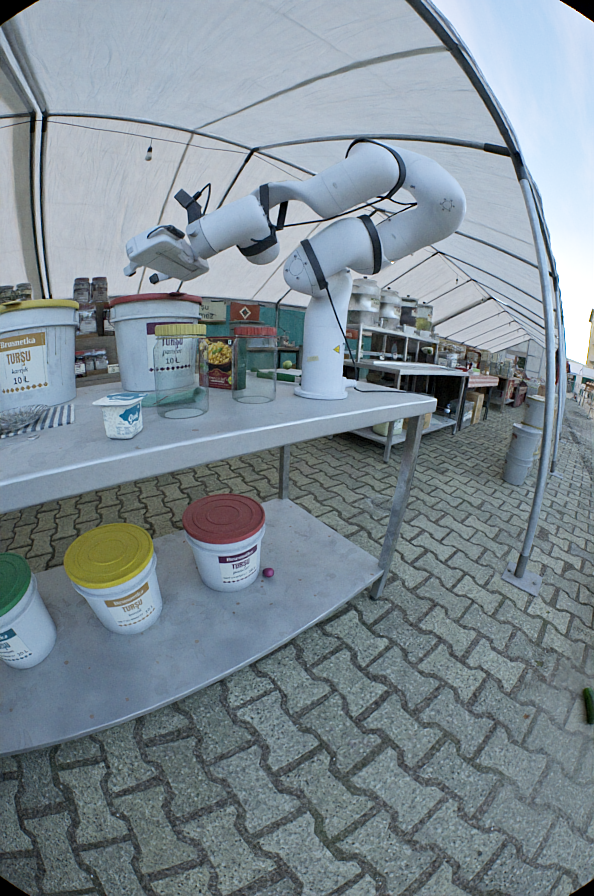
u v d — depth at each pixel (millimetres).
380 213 3258
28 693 378
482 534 1450
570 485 2055
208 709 612
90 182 1612
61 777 294
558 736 401
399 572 1203
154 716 556
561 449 3104
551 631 783
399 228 425
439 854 210
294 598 852
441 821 293
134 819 269
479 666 725
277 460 2323
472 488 1988
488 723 526
